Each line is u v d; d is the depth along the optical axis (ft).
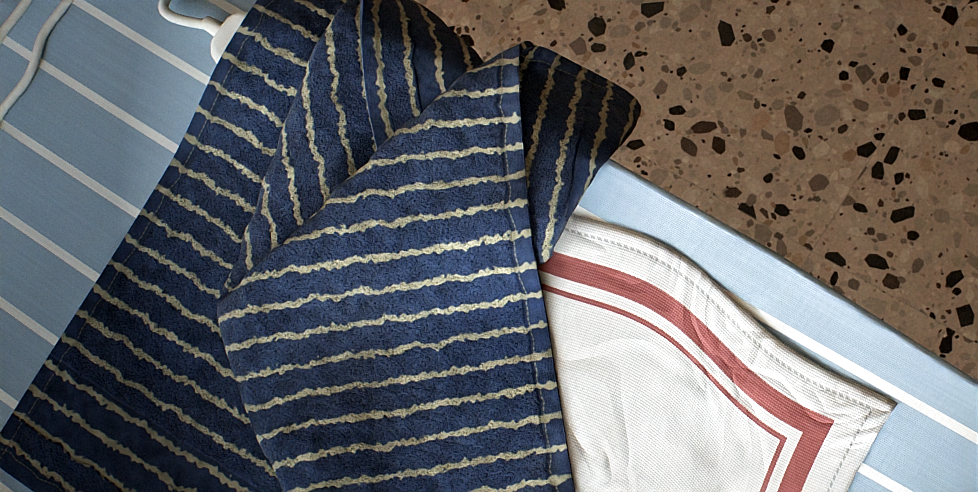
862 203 6.452
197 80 3.653
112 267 3.535
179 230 3.548
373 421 3.379
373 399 3.391
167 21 3.697
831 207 6.456
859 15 6.656
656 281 3.463
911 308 6.333
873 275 6.375
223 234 3.539
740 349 3.412
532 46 3.617
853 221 6.436
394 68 3.574
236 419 3.429
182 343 3.480
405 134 3.470
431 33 3.652
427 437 3.388
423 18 3.700
